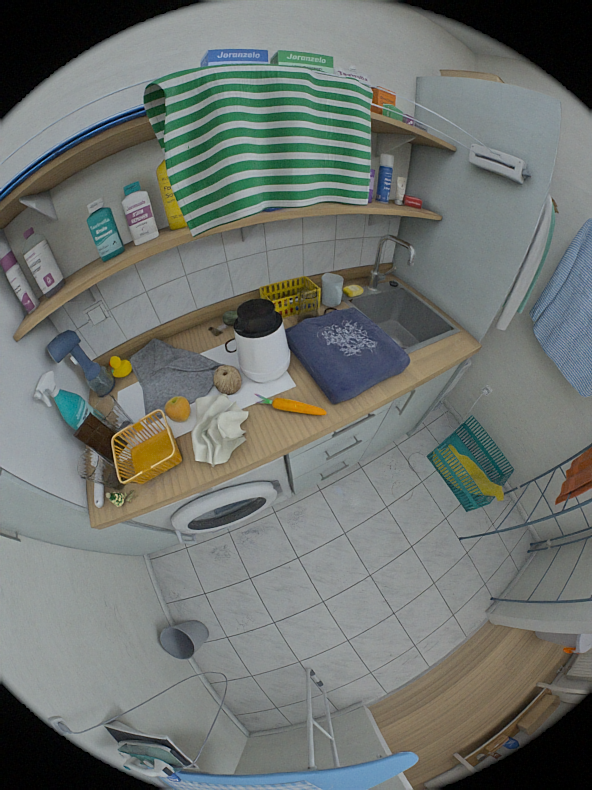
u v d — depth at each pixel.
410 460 1.444
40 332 0.411
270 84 0.101
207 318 0.840
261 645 0.822
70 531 0.449
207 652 0.760
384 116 0.285
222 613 0.927
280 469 0.841
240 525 1.238
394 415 0.966
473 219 0.538
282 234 0.720
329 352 0.656
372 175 0.520
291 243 0.764
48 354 0.448
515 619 0.530
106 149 0.188
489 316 0.693
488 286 0.637
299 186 0.241
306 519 1.262
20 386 0.305
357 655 0.770
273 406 0.609
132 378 0.697
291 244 0.768
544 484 0.919
